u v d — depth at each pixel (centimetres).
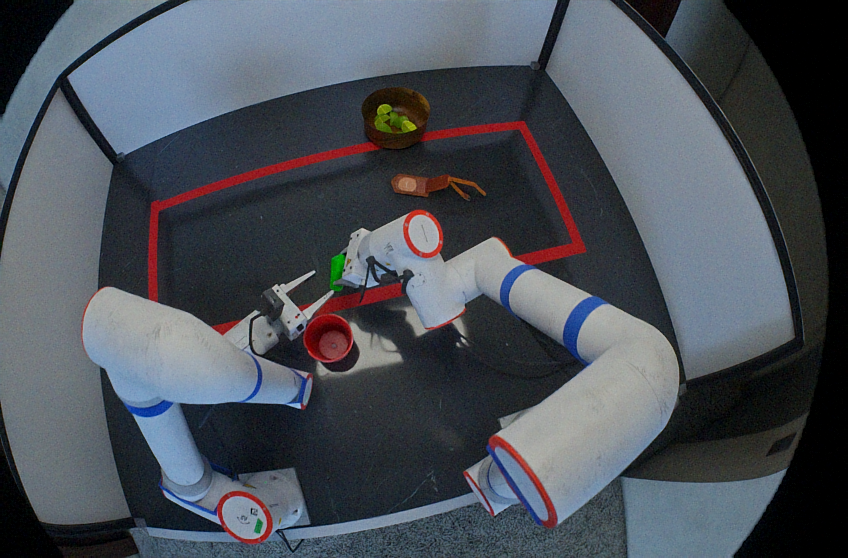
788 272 42.8
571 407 30.8
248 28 88.8
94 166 98.0
